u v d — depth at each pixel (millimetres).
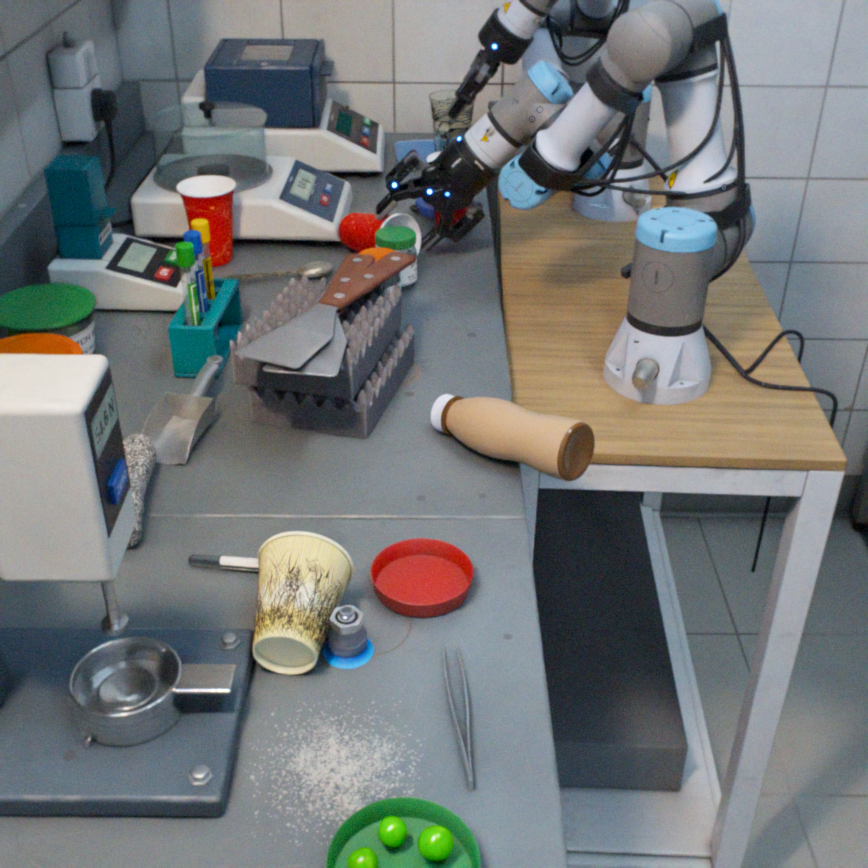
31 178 1542
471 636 900
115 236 1454
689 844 1608
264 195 1546
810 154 2072
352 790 766
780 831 1806
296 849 726
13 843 728
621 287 1556
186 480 1084
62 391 641
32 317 1218
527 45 1637
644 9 1142
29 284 1449
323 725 817
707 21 1207
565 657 1791
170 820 745
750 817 1516
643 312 1254
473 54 1970
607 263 1627
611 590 1933
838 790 1878
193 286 1204
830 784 1888
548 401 1287
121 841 730
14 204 1467
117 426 699
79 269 1365
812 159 2078
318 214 1558
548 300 1518
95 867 713
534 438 1047
